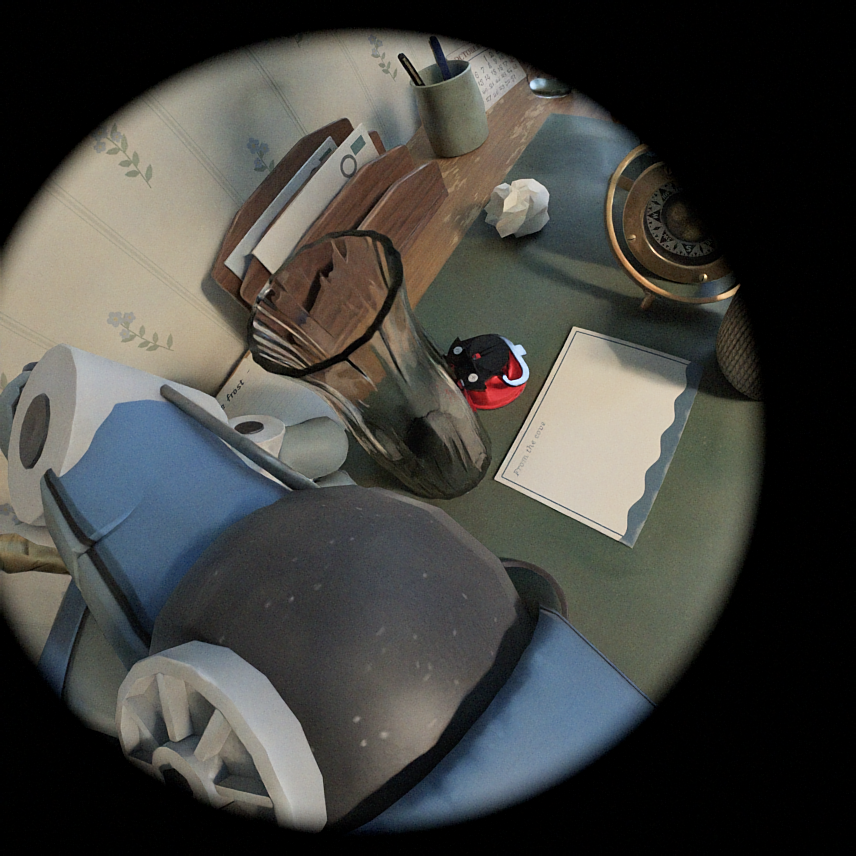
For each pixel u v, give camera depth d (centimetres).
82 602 5.7
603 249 29.9
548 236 32.9
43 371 5.1
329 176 36.1
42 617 43.4
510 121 41.9
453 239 38.3
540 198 31.4
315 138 36.7
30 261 28.2
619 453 23.9
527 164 37.6
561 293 30.3
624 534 22.1
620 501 22.9
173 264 38.8
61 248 29.9
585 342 27.7
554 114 38.9
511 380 28.2
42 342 32.3
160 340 41.7
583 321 28.5
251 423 12.5
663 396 23.7
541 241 33.1
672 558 20.3
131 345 39.4
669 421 23.0
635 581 20.9
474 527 26.8
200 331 45.0
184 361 45.2
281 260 36.8
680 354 24.2
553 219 33.4
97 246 32.3
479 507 27.1
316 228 34.7
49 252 29.2
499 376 27.6
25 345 31.1
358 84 43.2
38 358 32.6
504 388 28.2
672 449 22.4
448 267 37.0
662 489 22.0
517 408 28.6
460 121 38.6
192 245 39.3
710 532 19.7
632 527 22.0
